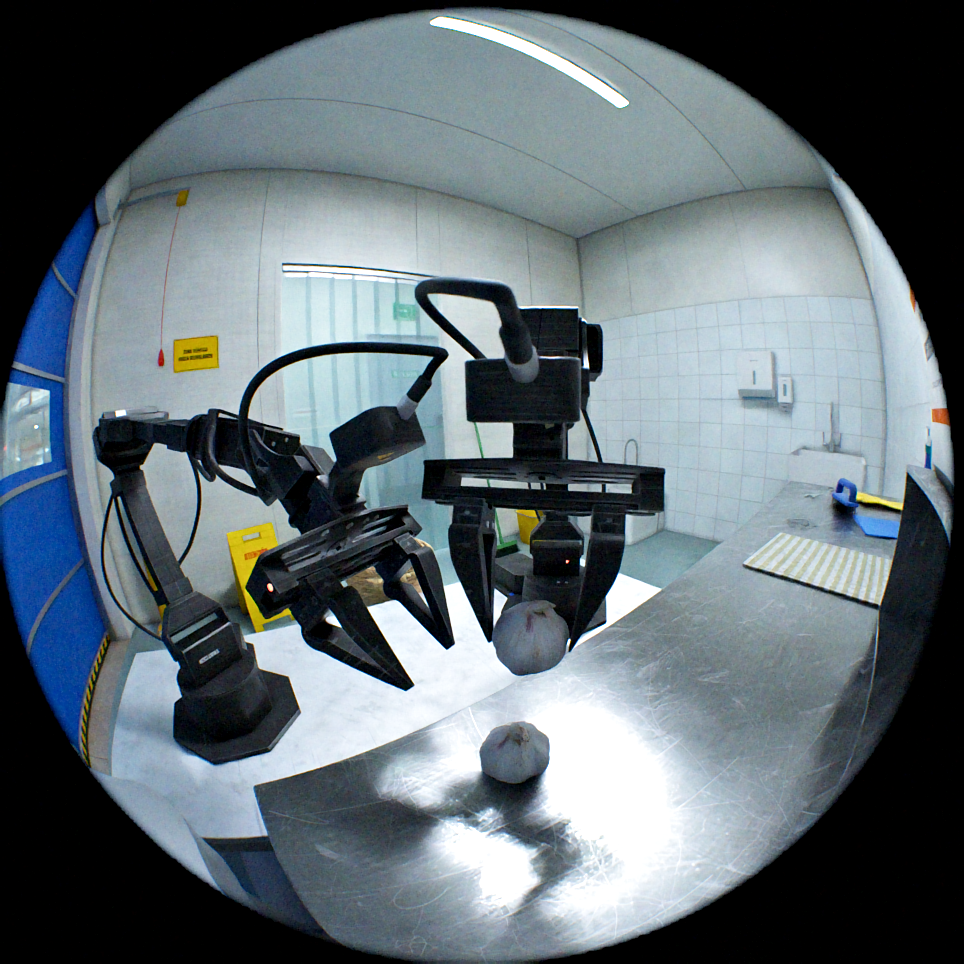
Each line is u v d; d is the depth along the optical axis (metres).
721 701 0.264
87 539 1.350
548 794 0.207
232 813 0.245
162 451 1.747
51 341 0.862
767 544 0.590
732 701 0.260
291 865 0.131
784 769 0.161
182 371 1.747
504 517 3.319
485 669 0.547
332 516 0.242
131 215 1.211
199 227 1.583
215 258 1.712
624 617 0.436
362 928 0.087
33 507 0.797
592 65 0.954
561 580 0.665
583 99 1.309
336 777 0.222
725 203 2.062
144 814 0.082
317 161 1.814
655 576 2.331
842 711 0.181
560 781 0.218
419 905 0.117
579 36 0.672
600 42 0.690
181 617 0.368
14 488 0.583
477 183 2.393
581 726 0.272
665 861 0.127
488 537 0.262
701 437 2.812
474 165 2.134
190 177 1.396
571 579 0.666
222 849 0.199
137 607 1.695
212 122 0.949
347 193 2.093
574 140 1.770
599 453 0.477
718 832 0.134
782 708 0.227
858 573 0.398
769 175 1.489
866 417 1.606
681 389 2.887
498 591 0.811
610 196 2.496
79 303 1.077
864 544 0.498
